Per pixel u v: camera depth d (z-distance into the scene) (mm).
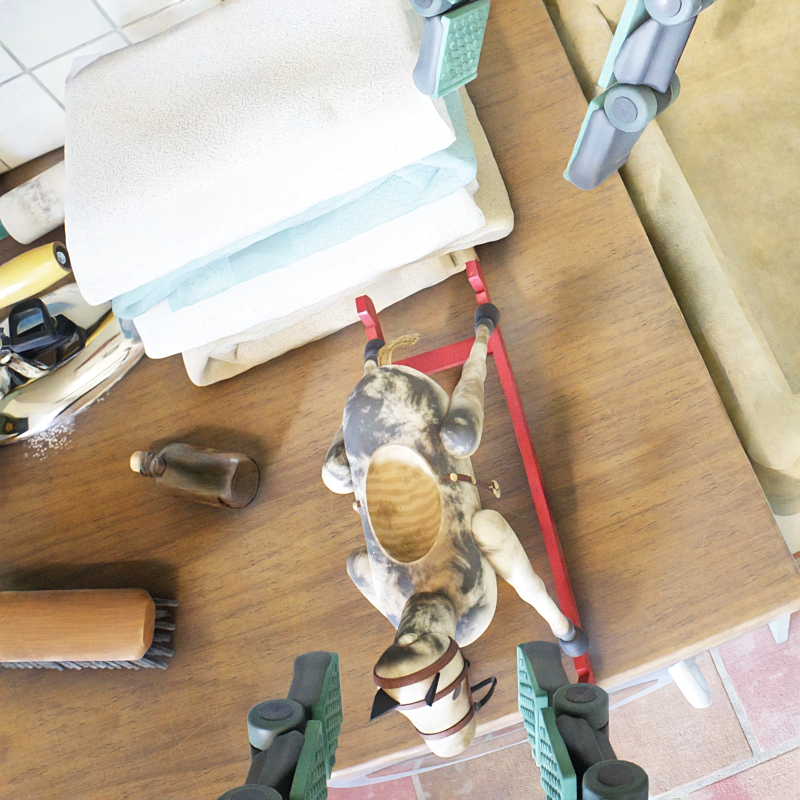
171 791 450
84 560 543
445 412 436
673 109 1010
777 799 1109
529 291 636
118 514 563
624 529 530
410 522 418
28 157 774
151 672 495
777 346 829
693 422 566
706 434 560
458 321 629
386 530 407
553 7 872
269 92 539
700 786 1133
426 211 590
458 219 596
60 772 458
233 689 487
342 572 529
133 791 450
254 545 544
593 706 213
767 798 1112
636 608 501
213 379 611
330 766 202
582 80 816
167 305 562
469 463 442
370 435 417
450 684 329
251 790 161
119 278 499
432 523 415
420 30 603
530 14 802
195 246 506
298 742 184
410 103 527
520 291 637
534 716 219
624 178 748
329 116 521
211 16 600
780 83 1013
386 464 420
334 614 513
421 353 617
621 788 175
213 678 492
